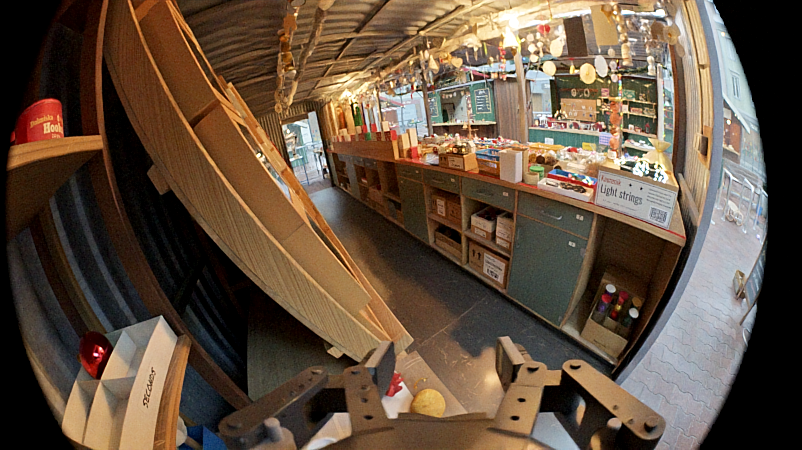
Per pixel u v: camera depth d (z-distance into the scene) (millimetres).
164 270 593
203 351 260
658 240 698
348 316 416
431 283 1987
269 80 2278
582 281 1024
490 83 5090
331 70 2834
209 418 443
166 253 645
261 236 302
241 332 1092
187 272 780
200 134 244
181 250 776
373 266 2397
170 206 766
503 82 5202
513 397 50
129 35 110
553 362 1001
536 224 1161
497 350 109
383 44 2198
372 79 2942
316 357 618
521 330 1305
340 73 3090
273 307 856
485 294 1712
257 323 774
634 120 3110
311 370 86
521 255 1325
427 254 2410
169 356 182
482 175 1428
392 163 3081
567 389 55
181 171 222
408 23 1682
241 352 1014
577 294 1051
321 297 376
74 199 179
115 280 301
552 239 1078
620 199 652
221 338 860
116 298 290
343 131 3807
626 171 594
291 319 784
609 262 1078
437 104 7237
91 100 89
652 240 742
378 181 3623
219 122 254
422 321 1618
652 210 506
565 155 1338
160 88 174
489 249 1674
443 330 1500
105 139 126
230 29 899
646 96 2537
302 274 348
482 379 1086
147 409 93
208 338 737
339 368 575
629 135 3152
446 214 2085
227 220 271
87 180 236
